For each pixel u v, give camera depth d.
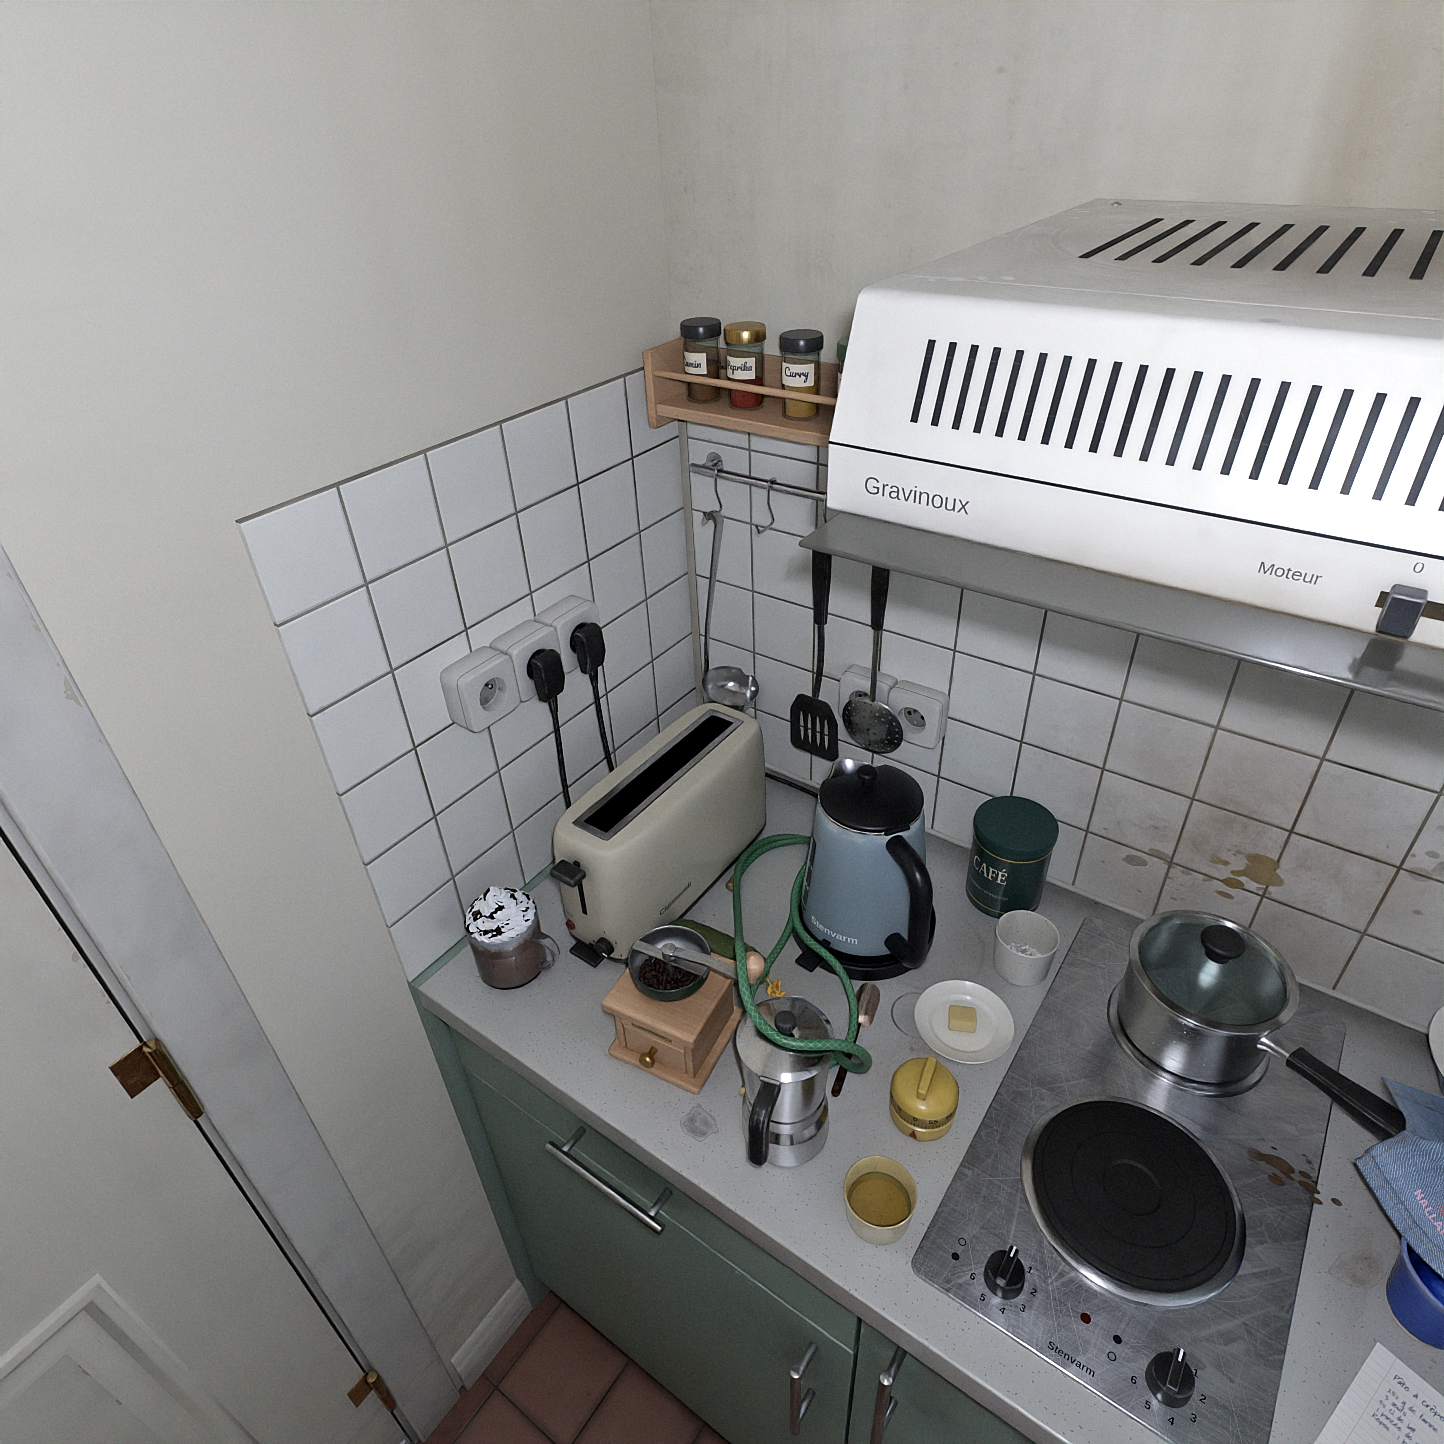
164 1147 0.908
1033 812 1.136
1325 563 0.425
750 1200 0.885
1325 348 0.407
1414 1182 0.773
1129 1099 0.946
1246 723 0.957
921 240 0.914
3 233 0.588
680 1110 0.964
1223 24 0.704
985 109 0.825
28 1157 0.797
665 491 1.221
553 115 0.901
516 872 1.215
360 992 1.060
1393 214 0.667
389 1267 1.249
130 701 0.745
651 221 1.055
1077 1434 0.726
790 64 0.903
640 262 1.061
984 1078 0.982
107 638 0.715
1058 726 1.091
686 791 1.102
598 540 1.141
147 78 0.624
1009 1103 0.953
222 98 0.664
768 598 1.259
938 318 0.499
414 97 0.781
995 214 0.863
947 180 0.872
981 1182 0.887
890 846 0.992
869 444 0.533
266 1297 1.093
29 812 0.695
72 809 0.720
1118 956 1.102
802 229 0.979
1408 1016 1.014
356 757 0.939
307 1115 1.034
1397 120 0.675
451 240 0.852
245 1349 1.092
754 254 1.026
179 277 0.678
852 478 0.550
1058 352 0.468
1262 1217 0.851
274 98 0.693
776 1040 0.835
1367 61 0.668
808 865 1.090
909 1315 0.799
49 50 0.578
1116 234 0.639
